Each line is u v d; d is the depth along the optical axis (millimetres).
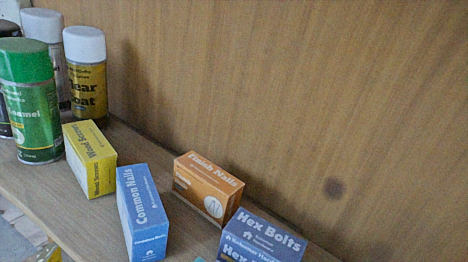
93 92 584
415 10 337
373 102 391
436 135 366
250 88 488
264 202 555
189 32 520
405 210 416
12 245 2012
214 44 499
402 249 438
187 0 500
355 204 454
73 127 510
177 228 465
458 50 329
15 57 436
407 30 346
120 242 431
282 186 519
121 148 602
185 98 580
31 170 519
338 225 483
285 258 375
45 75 469
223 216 461
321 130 444
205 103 555
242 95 502
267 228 409
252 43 459
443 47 335
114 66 669
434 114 359
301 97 444
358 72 389
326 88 419
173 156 607
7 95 467
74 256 415
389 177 413
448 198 383
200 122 579
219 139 566
